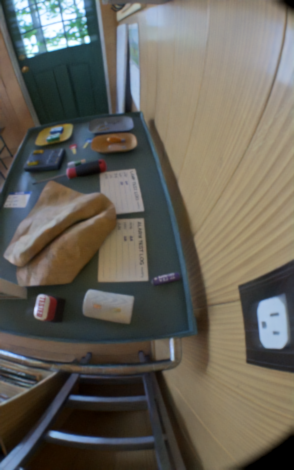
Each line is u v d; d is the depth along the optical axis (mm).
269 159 109
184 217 367
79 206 346
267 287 80
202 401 192
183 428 223
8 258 328
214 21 89
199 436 138
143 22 319
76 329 269
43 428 216
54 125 581
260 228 134
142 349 884
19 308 290
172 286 294
